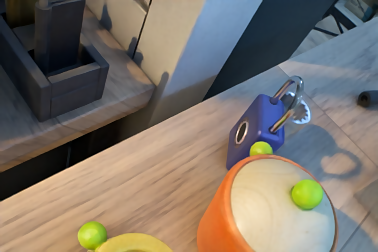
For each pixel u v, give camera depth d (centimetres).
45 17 25.5
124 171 24.8
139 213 23.4
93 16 41.8
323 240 17.7
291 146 32.0
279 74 37.7
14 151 30.2
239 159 26.2
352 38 48.8
